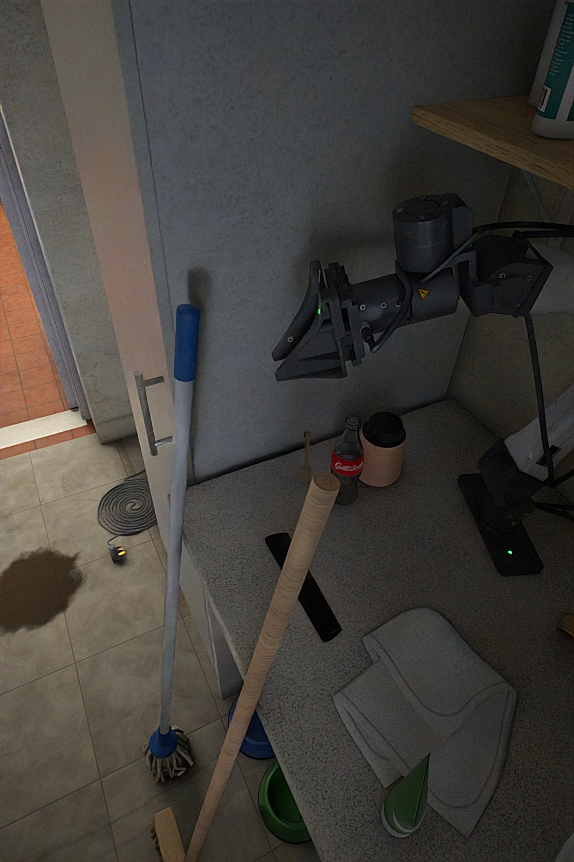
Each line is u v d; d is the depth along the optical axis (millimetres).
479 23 665
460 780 612
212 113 591
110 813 1328
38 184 1561
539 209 747
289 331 614
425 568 819
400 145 721
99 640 1645
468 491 921
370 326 565
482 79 715
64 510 2003
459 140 610
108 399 2136
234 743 712
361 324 557
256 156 643
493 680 663
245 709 655
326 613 759
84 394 2280
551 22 619
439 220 495
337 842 571
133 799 1350
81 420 2357
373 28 612
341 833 577
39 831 1298
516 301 549
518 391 961
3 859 1257
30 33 1347
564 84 533
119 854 1270
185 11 523
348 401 1010
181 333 609
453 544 853
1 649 1617
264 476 947
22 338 2810
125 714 1494
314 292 587
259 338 818
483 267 548
